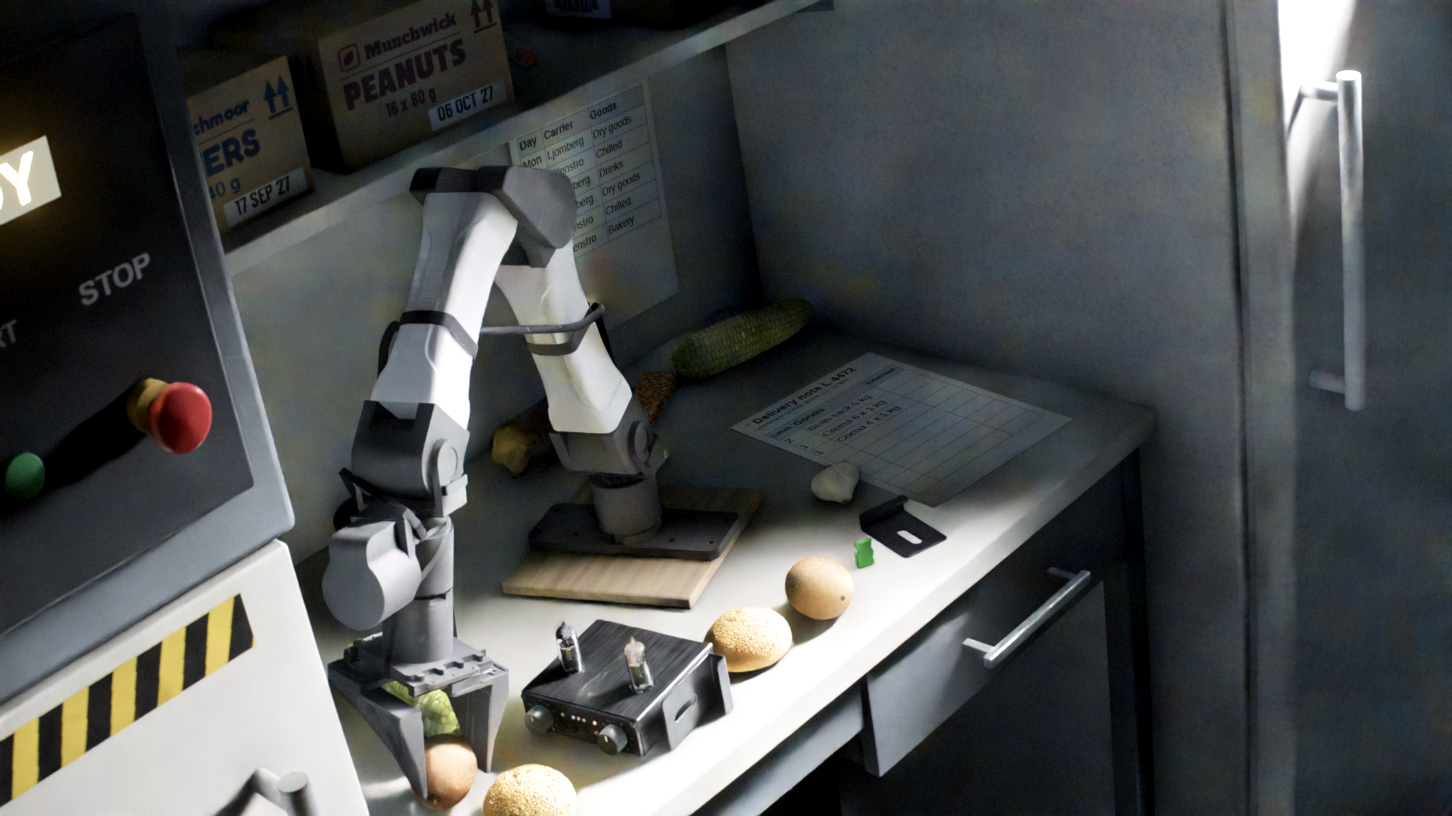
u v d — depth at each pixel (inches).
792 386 82.99
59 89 40.11
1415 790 95.78
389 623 58.24
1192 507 79.33
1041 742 91.93
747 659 63.85
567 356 65.78
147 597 45.43
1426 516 88.00
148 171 42.41
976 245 81.25
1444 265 83.60
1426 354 83.86
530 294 63.98
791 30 82.97
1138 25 70.87
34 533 41.95
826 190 85.80
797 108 84.79
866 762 68.63
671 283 88.31
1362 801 89.71
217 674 47.39
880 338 87.56
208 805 47.89
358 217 74.36
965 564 68.66
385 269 75.94
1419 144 78.82
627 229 85.45
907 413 79.23
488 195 59.21
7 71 38.98
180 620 46.20
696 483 76.54
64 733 44.02
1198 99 70.52
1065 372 80.94
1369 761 89.17
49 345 41.32
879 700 67.40
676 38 71.20
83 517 42.92
